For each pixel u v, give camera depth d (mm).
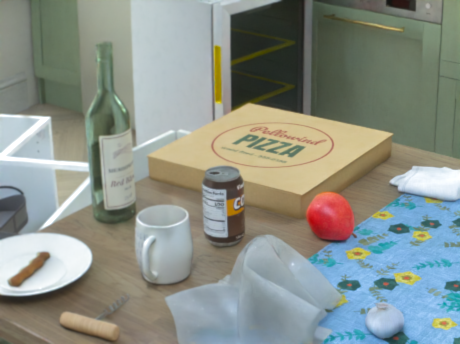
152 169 1773
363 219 1682
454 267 1545
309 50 3666
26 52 4649
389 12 3596
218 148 1812
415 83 3661
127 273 1475
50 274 1445
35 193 2708
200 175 1727
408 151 1964
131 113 4367
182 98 3438
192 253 1465
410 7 3545
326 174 1727
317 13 3752
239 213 1553
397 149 1971
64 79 4607
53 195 2705
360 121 3844
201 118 3419
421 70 3620
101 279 1453
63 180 3977
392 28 3564
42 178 2685
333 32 3757
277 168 1741
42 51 4633
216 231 1550
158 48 3421
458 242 1622
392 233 1639
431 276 1515
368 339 1350
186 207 1690
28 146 2647
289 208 1669
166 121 3523
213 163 1748
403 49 3634
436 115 3661
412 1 3532
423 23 3545
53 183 2688
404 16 3572
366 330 1370
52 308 1369
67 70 4583
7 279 1422
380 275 1510
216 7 3207
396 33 3615
